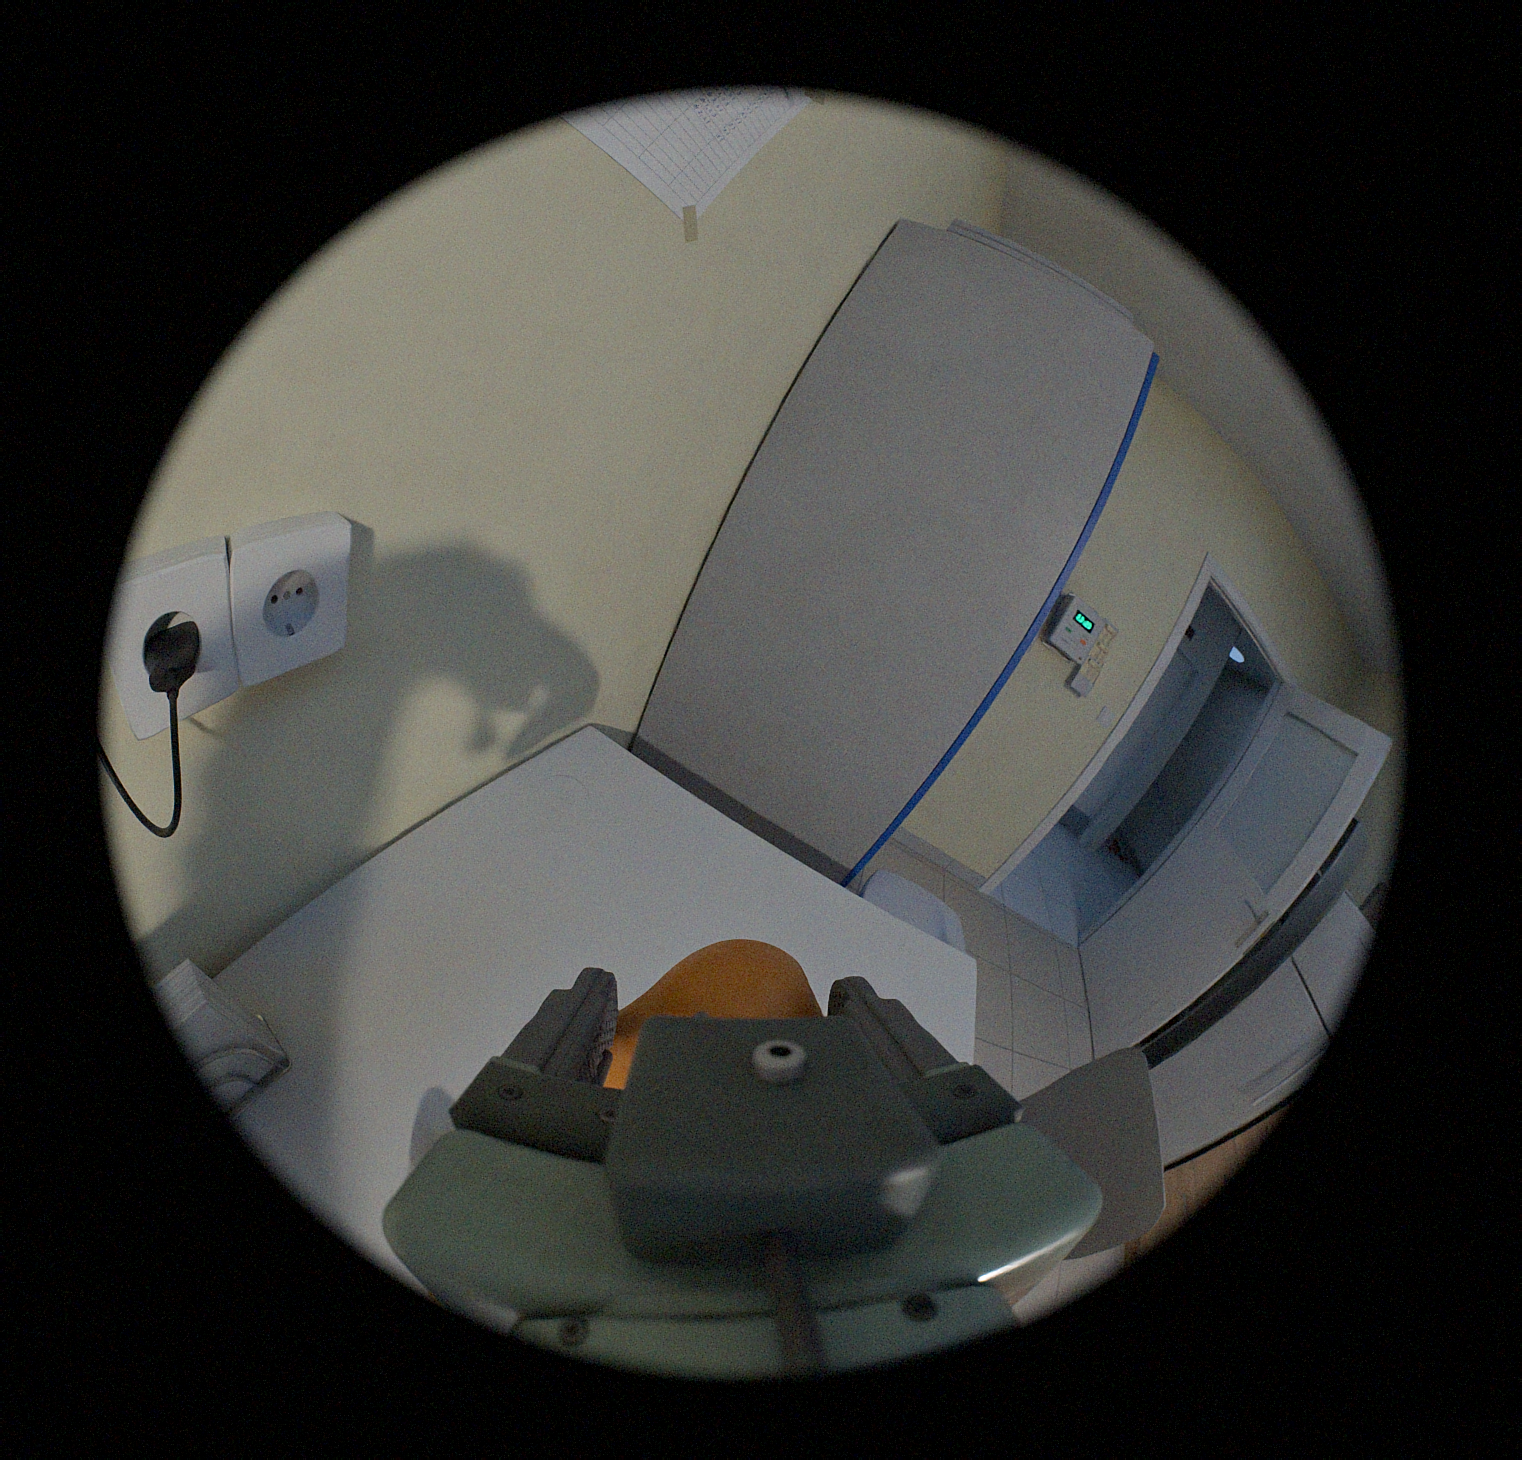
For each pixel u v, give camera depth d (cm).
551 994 10.4
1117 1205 15.3
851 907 57.3
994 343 39.3
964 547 55.1
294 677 17.7
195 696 8.0
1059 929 204.7
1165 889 148.7
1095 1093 38.0
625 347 26.8
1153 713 279.8
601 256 16.2
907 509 55.9
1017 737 175.1
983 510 51.9
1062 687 160.0
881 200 25.4
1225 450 77.7
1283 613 89.0
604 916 41.2
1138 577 128.6
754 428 55.7
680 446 44.8
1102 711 154.7
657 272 21.3
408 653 28.2
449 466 21.7
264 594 10.9
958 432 48.5
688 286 25.1
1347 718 48.4
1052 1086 47.3
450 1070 20.8
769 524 63.6
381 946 25.4
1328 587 62.1
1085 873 287.8
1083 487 44.2
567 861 44.5
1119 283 46.4
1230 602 108.8
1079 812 336.7
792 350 47.2
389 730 29.7
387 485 17.9
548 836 45.8
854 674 67.8
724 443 52.2
